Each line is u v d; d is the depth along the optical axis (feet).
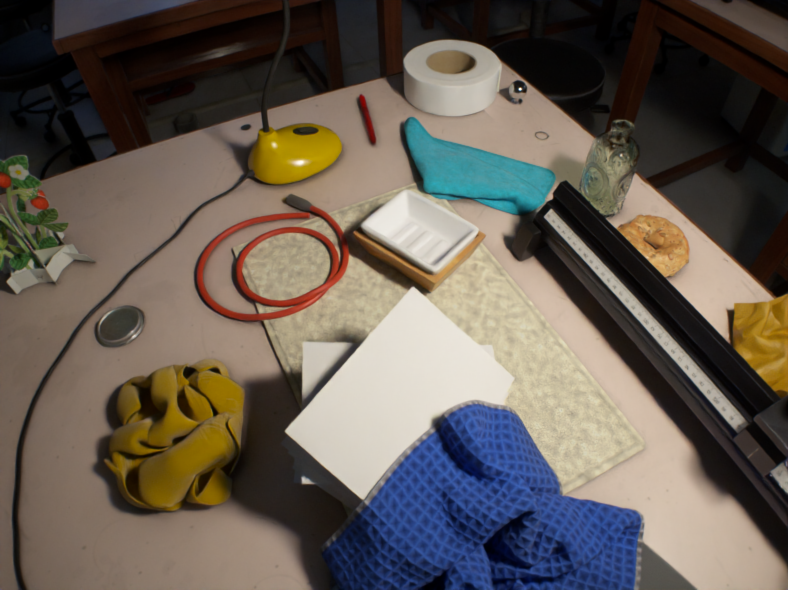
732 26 3.510
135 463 1.676
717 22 3.600
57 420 1.790
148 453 1.628
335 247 2.233
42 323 2.057
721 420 1.534
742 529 1.487
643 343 1.748
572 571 1.426
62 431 1.764
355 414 1.404
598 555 1.386
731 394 1.532
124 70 5.965
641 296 1.771
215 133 2.805
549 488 1.516
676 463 1.626
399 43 5.033
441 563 1.301
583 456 1.644
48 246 2.195
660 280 1.709
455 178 2.398
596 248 1.911
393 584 1.321
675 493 1.568
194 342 1.978
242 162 2.637
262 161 2.444
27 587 1.448
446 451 1.443
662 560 1.449
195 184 2.547
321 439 1.343
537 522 1.343
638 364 1.854
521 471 1.468
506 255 2.192
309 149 2.488
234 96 8.365
